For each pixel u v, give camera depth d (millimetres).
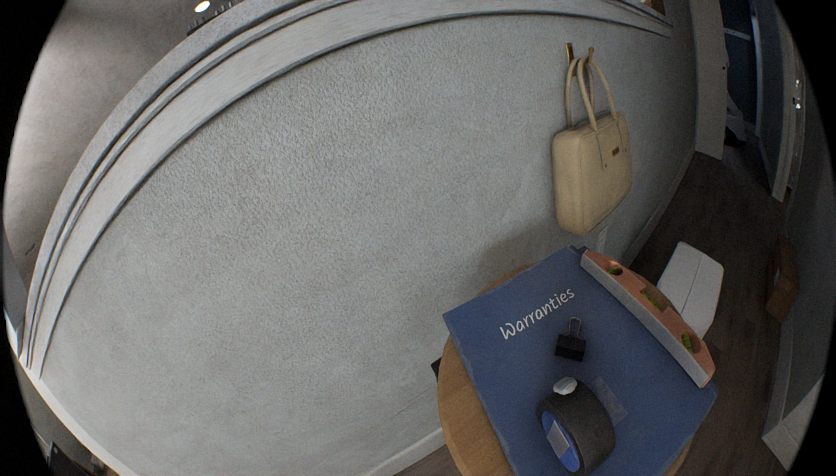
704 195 1122
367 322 435
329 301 385
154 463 296
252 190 273
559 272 319
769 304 353
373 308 429
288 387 413
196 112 190
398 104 315
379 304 432
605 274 263
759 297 448
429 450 773
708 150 1377
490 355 267
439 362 319
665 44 602
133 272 208
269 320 348
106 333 188
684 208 1147
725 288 646
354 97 287
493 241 497
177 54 137
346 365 454
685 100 966
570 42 388
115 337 202
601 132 401
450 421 229
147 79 126
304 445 502
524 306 300
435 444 769
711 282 427
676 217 1133
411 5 247
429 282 463
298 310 366
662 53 606
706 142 1365
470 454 197
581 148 391
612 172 428
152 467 294
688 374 143
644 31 493
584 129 401
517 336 273
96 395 172
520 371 240
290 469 523
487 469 181
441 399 253
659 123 759
